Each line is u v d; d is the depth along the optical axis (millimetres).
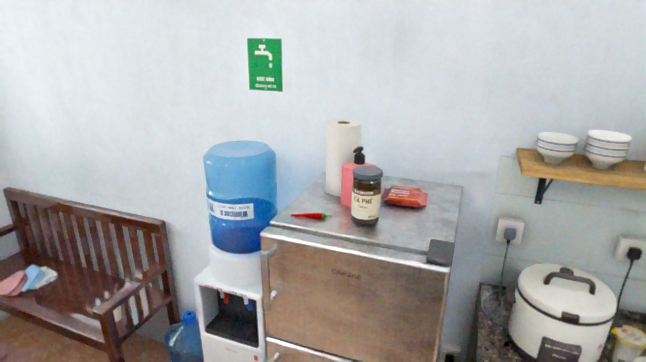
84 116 2047
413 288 986
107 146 2059
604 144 1122
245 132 1736
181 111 1818
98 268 2368
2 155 2413
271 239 1090
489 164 1423
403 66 1416
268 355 1248
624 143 1103
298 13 1484
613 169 1166
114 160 2074
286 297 1140
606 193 1313
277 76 1595
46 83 2069
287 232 1099
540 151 1209
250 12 1548
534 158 1256
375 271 1008
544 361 1118
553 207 1389
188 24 1659
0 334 2472
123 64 1847
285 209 1226
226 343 1651
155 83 1818
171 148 1911
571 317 1052
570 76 1245
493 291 1517
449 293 1648
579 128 1284
